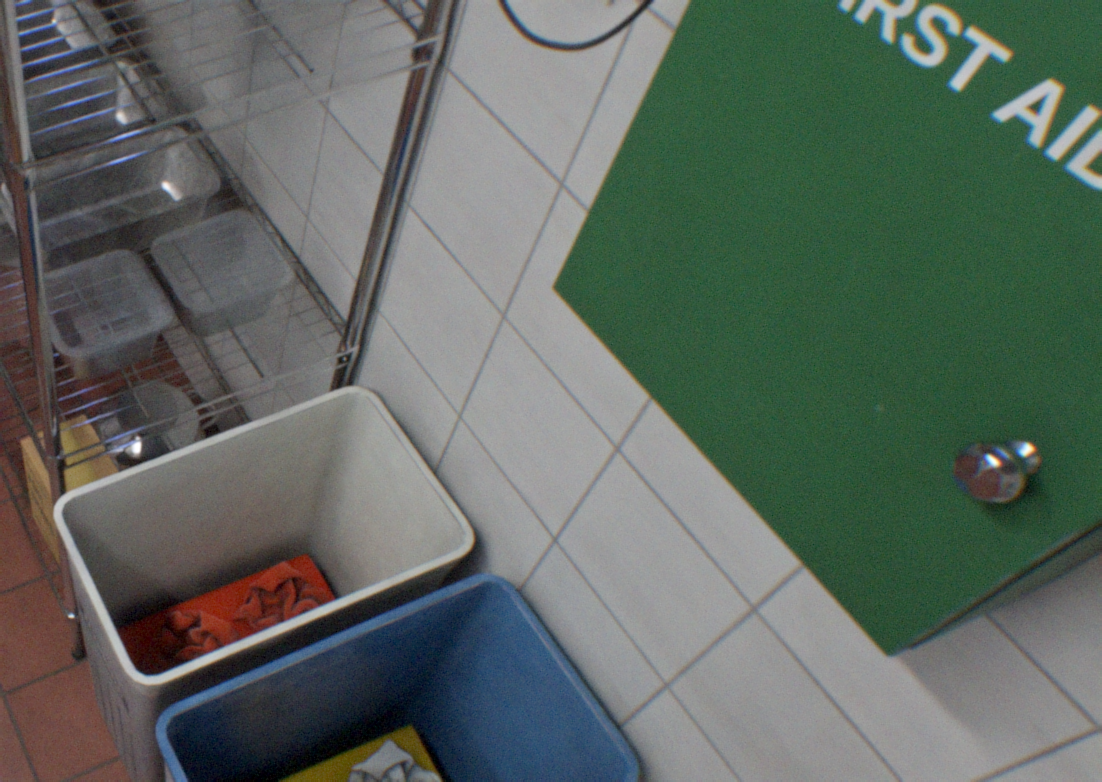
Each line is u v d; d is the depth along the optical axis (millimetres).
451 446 1428
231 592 1787
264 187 1693
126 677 1345
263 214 1710
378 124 1320
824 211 624
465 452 1399
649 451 1065
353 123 1374
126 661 1314
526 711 1403
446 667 1564
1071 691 744
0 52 919
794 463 709
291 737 1552
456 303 1296
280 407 1960
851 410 654
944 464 609
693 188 707
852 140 593
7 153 1018
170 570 1738
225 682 1294
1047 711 766
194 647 1690
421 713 1703
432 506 1454
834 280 633
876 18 557
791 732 1016
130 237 1621
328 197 1506
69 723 1989
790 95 618
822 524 705
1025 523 577
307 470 1662
